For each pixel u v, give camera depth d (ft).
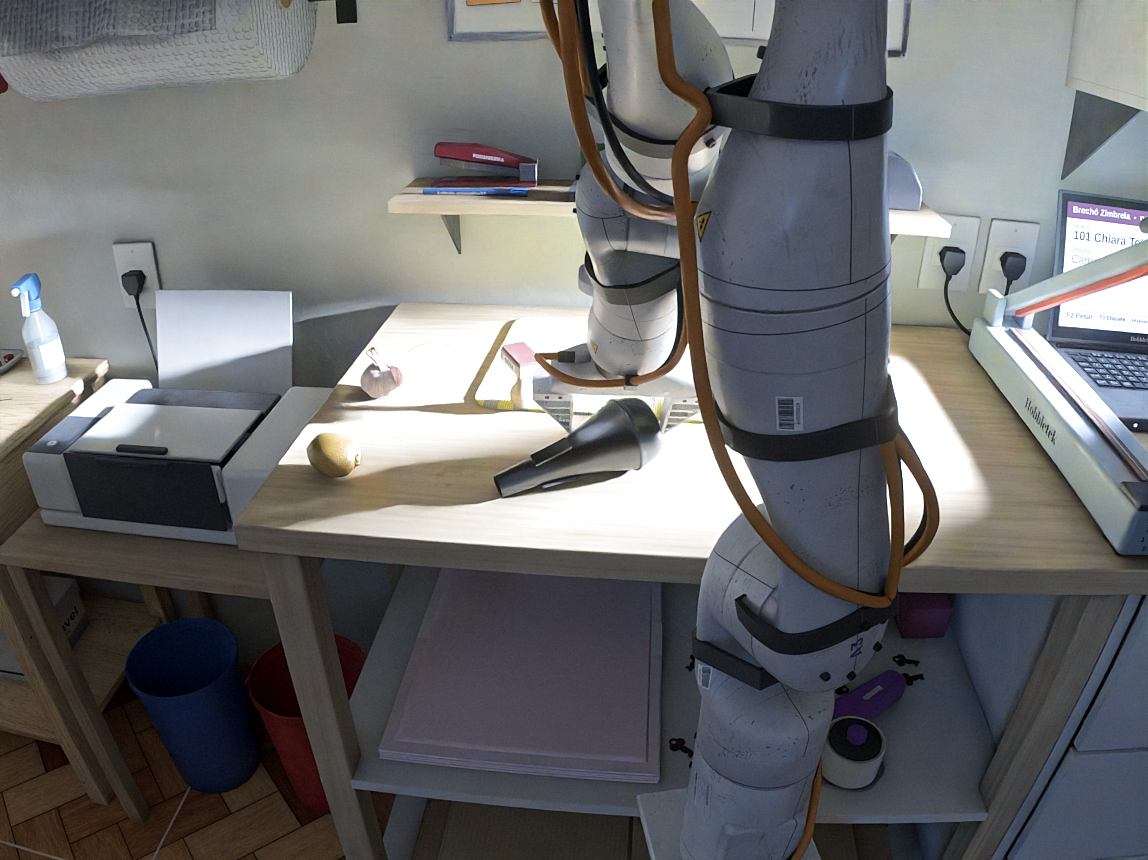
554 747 3.367
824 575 1.385
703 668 1.771
